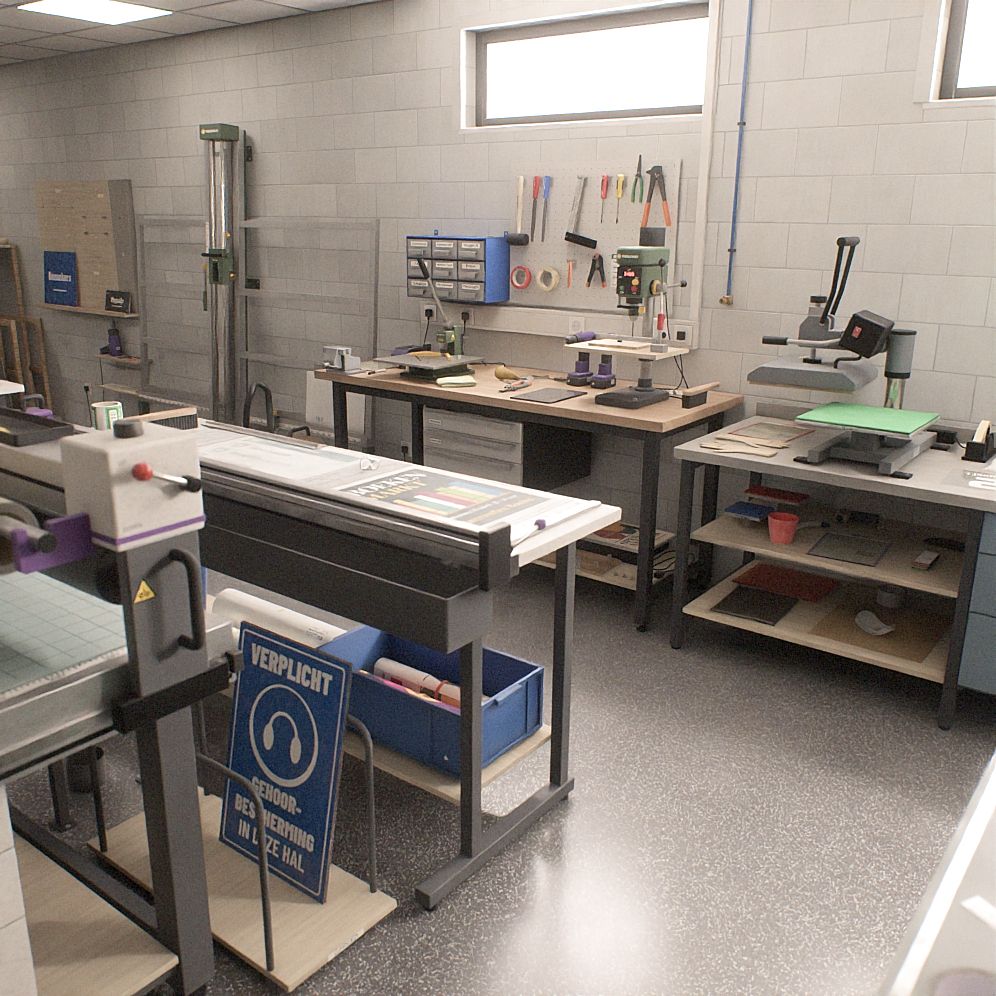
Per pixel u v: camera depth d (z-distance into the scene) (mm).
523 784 2872
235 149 5656
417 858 2538
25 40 6086
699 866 2517
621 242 4329
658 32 4160
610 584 4433
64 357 7547
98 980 1922
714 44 3875
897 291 3683
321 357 5741
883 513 3904
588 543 4311
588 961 2193
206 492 2813
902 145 3560
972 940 1054
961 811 2760
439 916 2329
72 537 1548
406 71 4882
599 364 4277
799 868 2512
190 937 2005
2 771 1498
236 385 5990
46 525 1524
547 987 2118
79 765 2788
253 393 4955
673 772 2941
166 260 6461
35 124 7064
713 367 4216
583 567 4113
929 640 3451
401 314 5272
